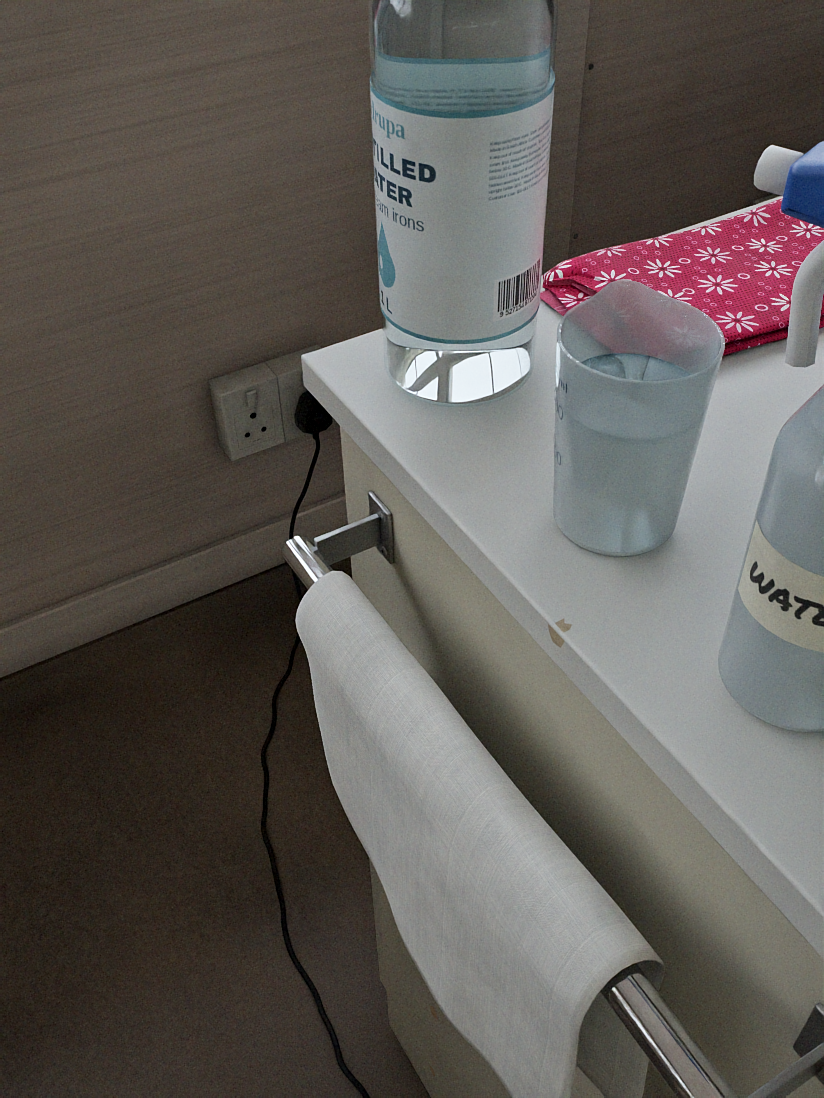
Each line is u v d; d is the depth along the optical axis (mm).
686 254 667
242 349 1480
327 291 1496
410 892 586
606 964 425
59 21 1120
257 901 1324
